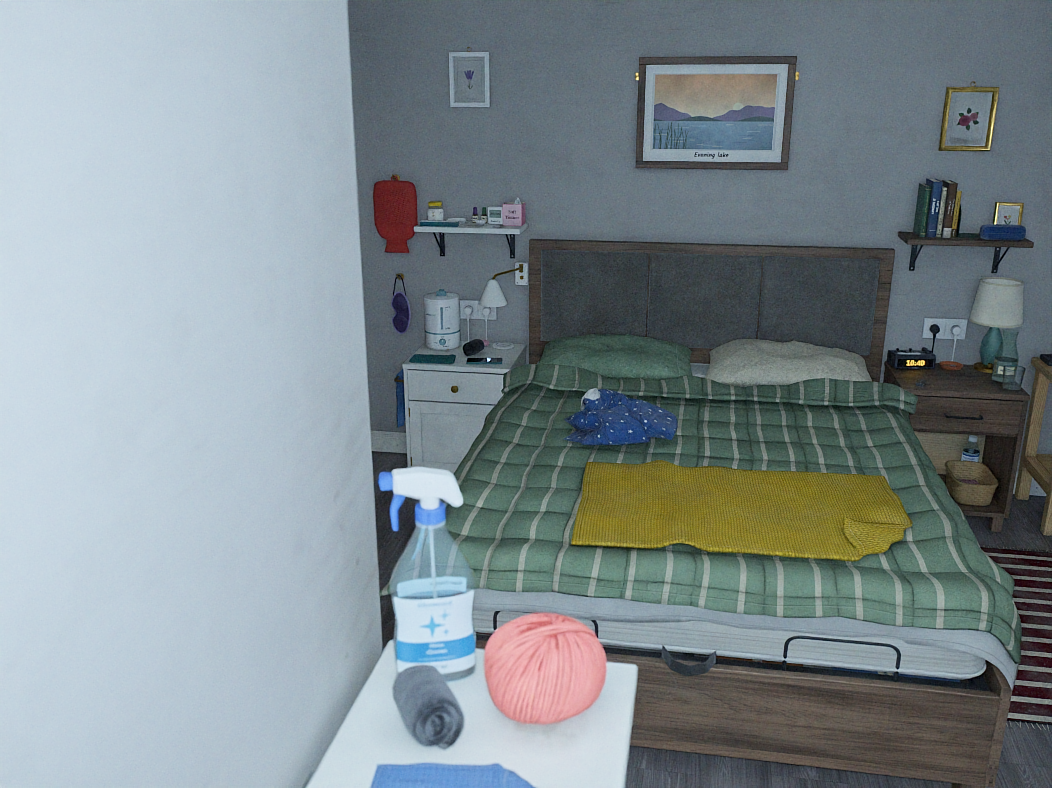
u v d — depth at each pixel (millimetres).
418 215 4295
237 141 797
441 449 4154
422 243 4332
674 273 4092
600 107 4013
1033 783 2475
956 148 3804
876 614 2215
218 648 813
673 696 2398
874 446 3136
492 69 4043
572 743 1044
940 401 3702
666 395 3571
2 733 556
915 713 2293
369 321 4494
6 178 535
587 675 1046
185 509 747
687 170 4028
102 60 614
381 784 979
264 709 911
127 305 656
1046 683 2873
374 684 1146
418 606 1105
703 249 4073
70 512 607
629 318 4192
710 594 2296
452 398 4063
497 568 2393
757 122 3911
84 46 596
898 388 3504
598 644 1079
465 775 994
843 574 2298
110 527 650
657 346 3930
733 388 3614
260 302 856
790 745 2381
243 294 823
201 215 746
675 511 2645
